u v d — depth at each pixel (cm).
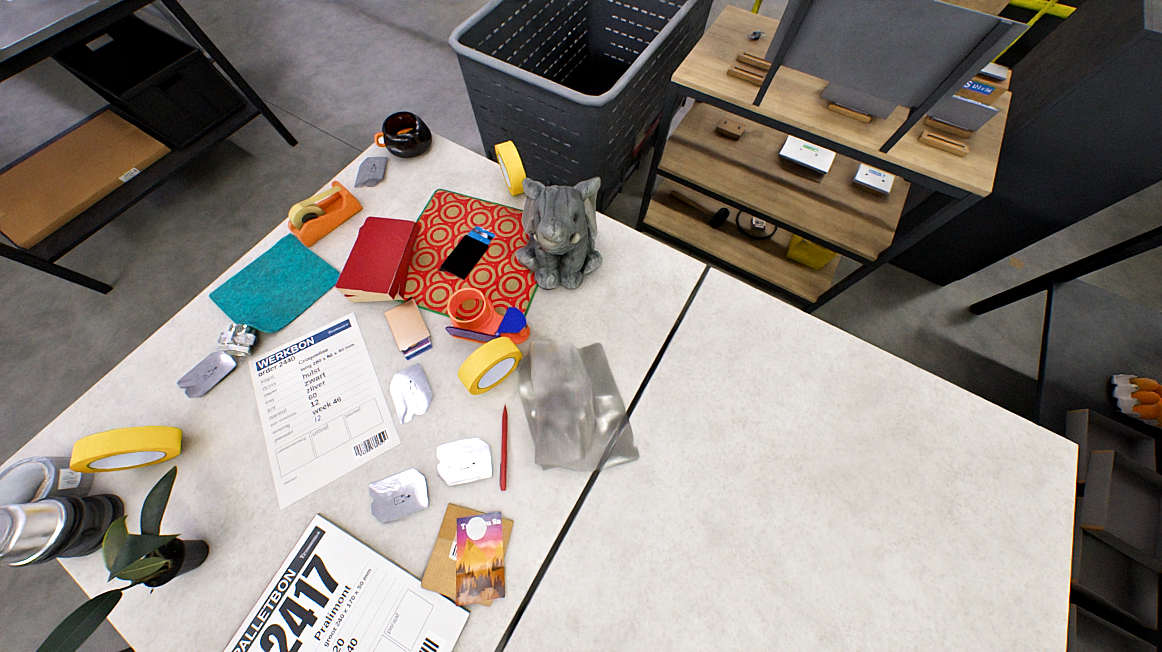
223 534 57.9
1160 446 110.9
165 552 52.5
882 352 69.0
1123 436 111.7
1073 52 107.6
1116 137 104.2
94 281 166.5
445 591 53.7
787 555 56.0
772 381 67.0
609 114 115.4
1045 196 123.1
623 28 182.3
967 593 53.9
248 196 195.7
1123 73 94.8
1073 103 103.4
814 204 132.3
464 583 54.2
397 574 54.8
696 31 151.2
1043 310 164.2
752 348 69.6
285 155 207.7
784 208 131.7
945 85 79.8
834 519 57.9
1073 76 102.3
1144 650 89.1
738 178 137.7
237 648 51.5
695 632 52.3
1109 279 170.2
